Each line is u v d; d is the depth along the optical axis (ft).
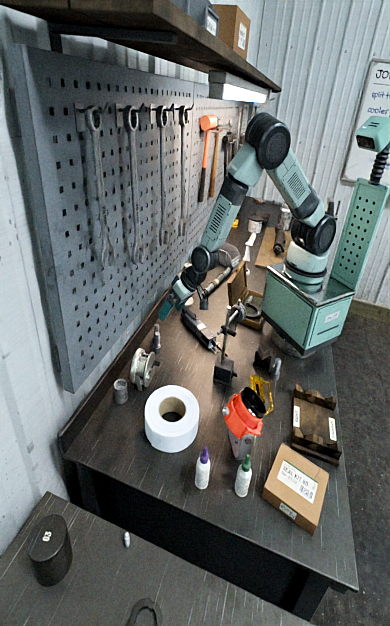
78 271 2.223
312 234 3.235
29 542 1.873
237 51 3.365
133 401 2.983
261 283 5.171
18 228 1.877
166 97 3.104
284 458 2.527
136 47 2.408
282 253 6.186
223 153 6.035
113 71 2.192
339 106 8.598
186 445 2.631
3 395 2.001
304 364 3.657
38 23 1.734
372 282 10.204
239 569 2.807
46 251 1.945
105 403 2.932
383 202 3.006
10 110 1.683
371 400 7.603
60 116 1.788
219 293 4.772
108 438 2.647
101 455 2.521
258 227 7.053
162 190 3.086
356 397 7.633
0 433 2.038
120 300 2.943
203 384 3.247
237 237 6.762
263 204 9.133
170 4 1.359
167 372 3.332
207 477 2.341
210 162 5.212
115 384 2.917
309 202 3.018
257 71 3.910
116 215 2.589
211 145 5.076
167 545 3.059
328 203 7.703
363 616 4.322
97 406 2.885
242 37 3.421
